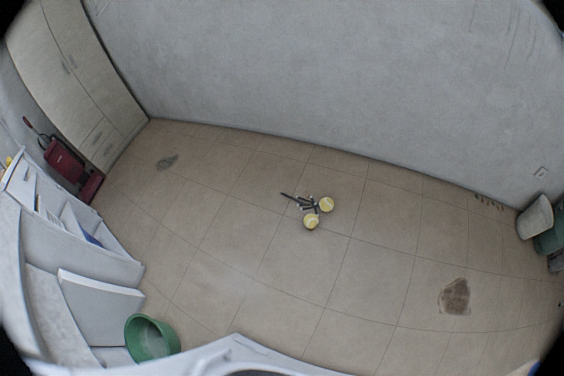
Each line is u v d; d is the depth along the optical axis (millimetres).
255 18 584
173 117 1521
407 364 440
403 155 887
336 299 676
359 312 629
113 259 635
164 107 1431
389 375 432
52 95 602
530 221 444
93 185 1222
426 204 817
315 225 824
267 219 914
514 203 616
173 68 979
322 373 456
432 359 411
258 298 721
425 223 769
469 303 496
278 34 626
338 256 773
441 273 626
